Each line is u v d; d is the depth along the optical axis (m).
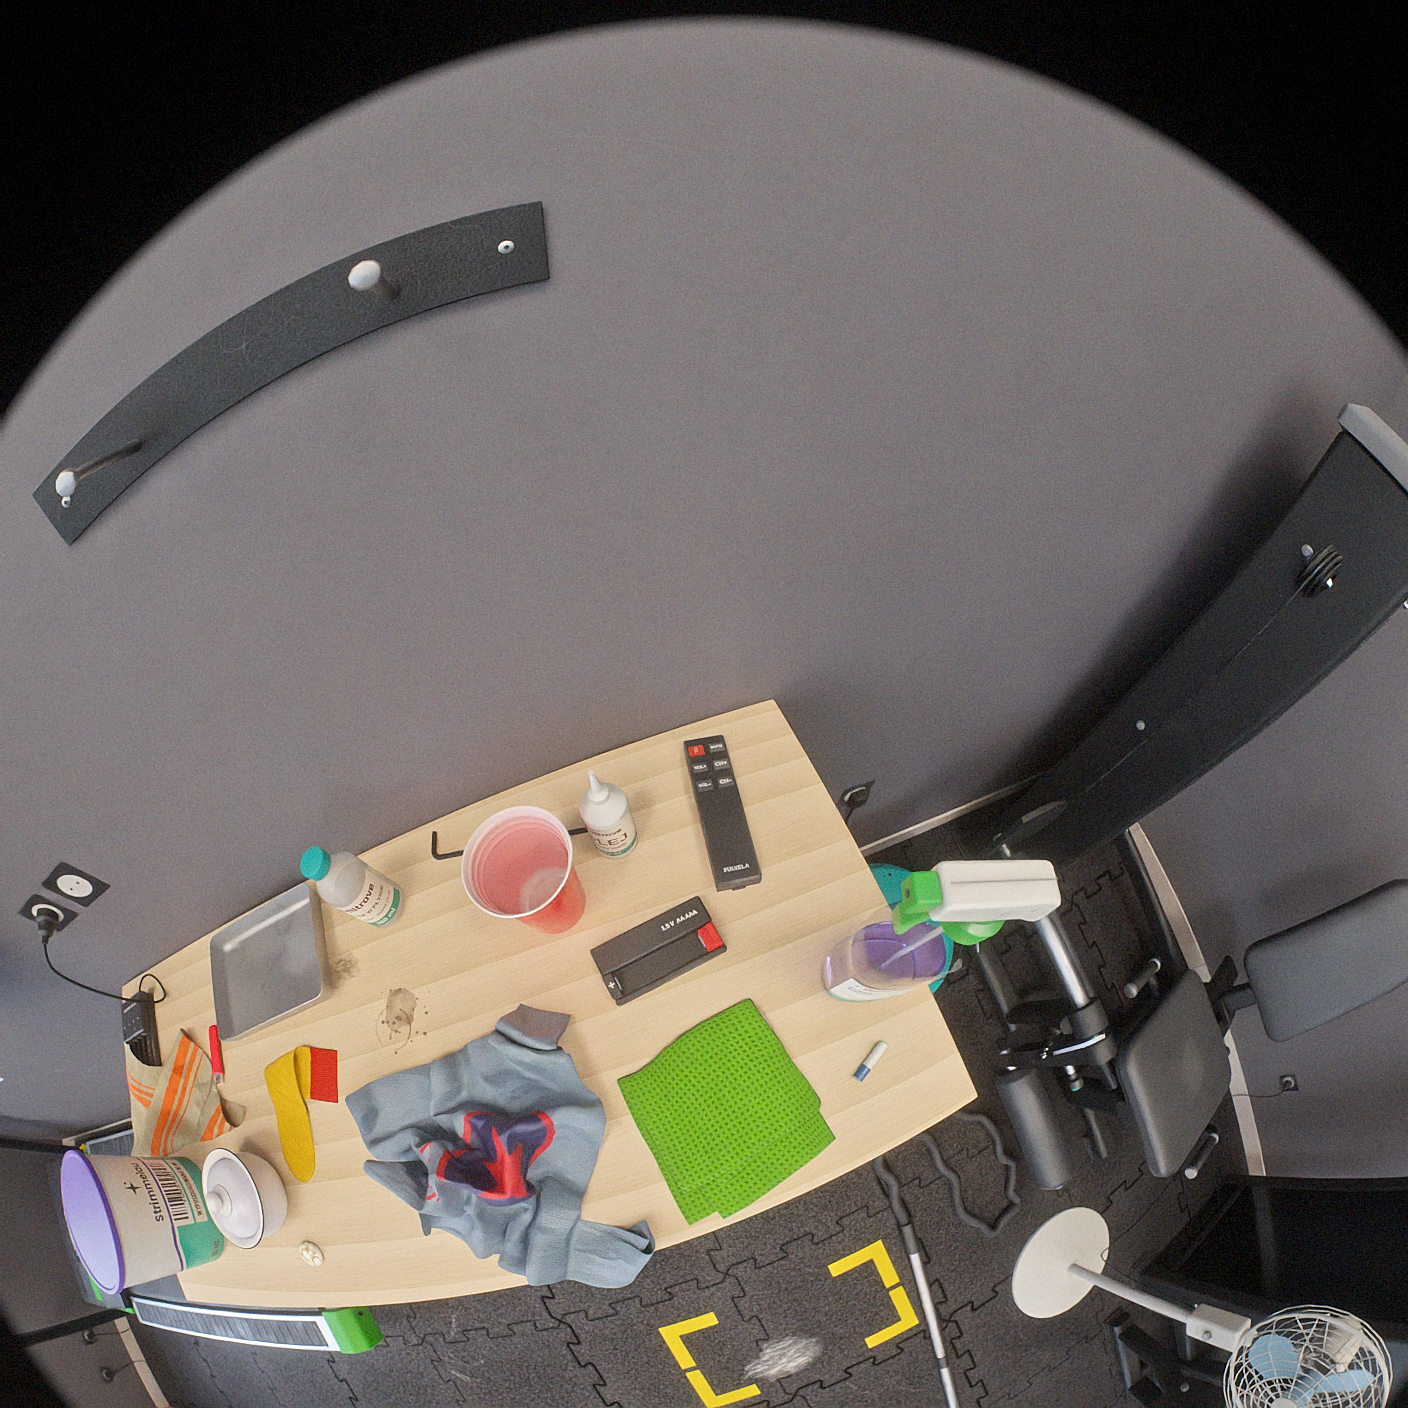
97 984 0.350
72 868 0.219
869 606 0.492
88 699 0.148
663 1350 0.959
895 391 0.252
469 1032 0.435
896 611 0.515
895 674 0.642
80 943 0.282
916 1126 0.422
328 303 0.080
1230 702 0.545
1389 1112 0.484
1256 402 0.211
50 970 0.257
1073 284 0.144
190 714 0.230
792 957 0.478
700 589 0.394
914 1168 1.178
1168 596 0.677
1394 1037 0.517
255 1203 0.286
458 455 0.205
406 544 0.241
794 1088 0.428
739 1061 0.436
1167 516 0.444
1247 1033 1.143
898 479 0.338
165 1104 0.334
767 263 0.146
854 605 0.483
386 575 0.252
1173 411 0.260
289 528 0.181
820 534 0.378
